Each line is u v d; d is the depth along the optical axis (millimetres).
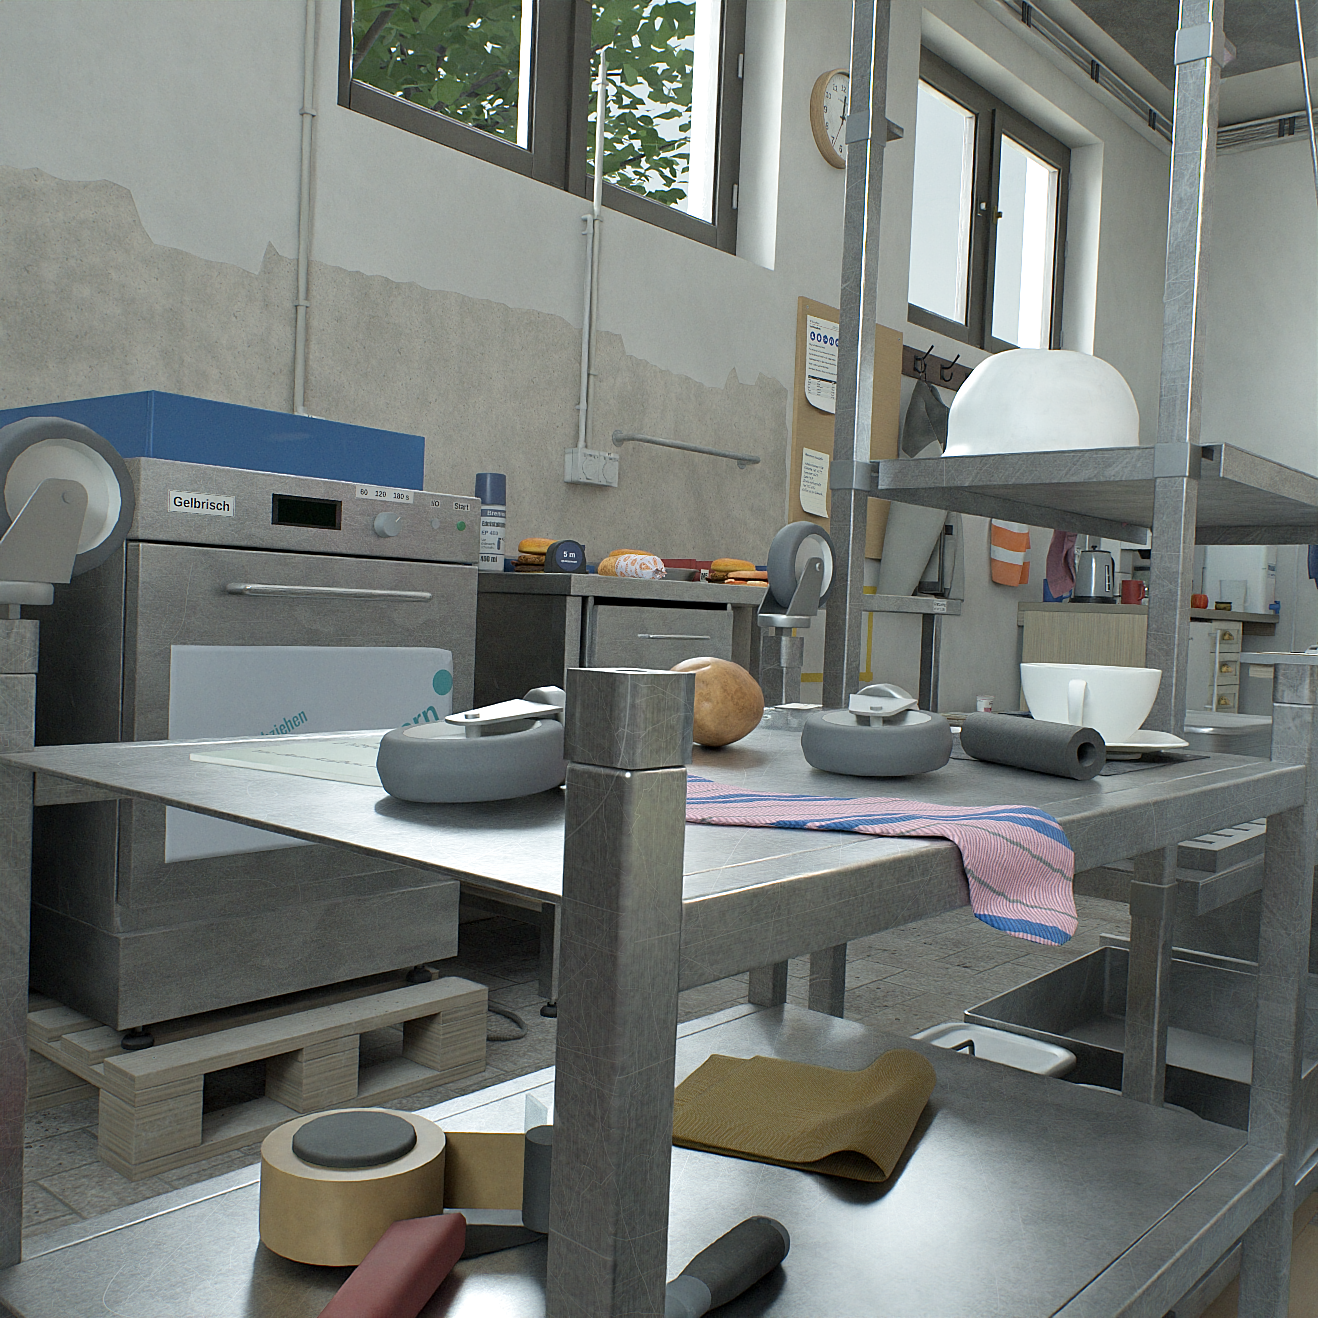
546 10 3434
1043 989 1914
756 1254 763
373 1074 2103
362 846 508
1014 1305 761
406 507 2072
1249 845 1319
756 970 1334
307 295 2784
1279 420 6145
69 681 1874
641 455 3608
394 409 2971
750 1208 872
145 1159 1743
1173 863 1193
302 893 2012
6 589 727
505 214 3192
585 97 3558
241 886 1886
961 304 5244
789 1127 997
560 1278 429
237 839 1877
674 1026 432
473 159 3108
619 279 3507
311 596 1890
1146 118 6045
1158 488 1183
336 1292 745
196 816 1826
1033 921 601
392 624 2064
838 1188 908
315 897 2030
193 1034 1930
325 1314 657
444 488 3093
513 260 3220
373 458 2113
